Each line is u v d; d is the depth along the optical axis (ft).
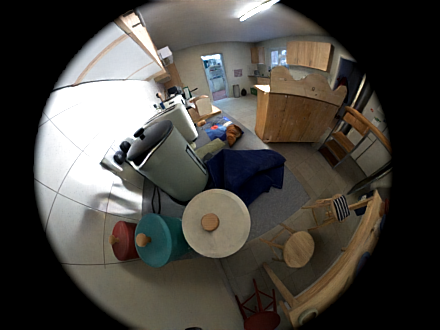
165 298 0.385
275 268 1.755
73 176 0.254
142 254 0.324
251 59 6.685
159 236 0.381
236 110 8.044
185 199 0.807
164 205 0.973
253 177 0.805
